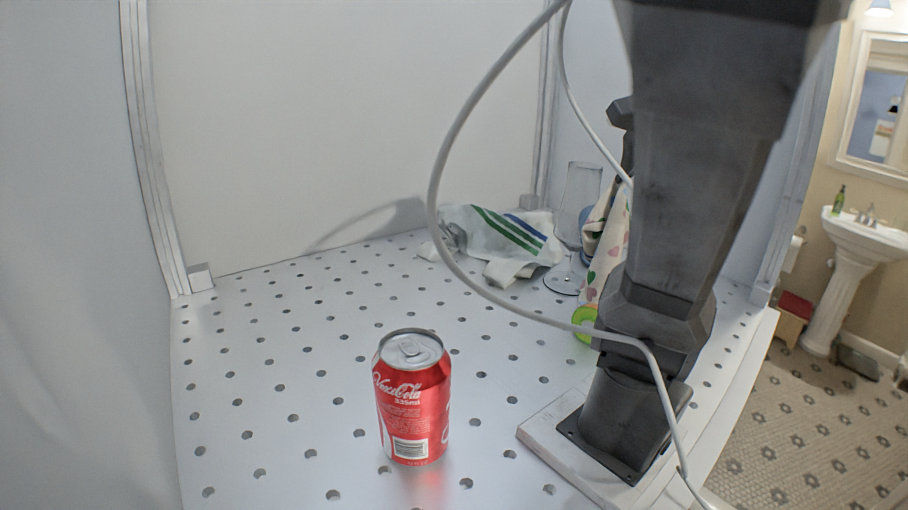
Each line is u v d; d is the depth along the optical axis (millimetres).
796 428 1178
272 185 599
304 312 512
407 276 633
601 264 487
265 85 527
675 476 276
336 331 477
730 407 346
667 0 77
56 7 151
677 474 278
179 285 521
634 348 247
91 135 232
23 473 75
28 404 92
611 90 773
